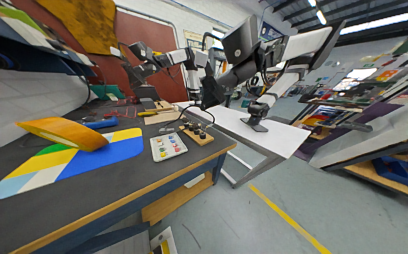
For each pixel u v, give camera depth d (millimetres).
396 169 852
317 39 232
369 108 734
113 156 232
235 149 1349
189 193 673
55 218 129
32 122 166
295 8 3511
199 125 372
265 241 572
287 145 321
